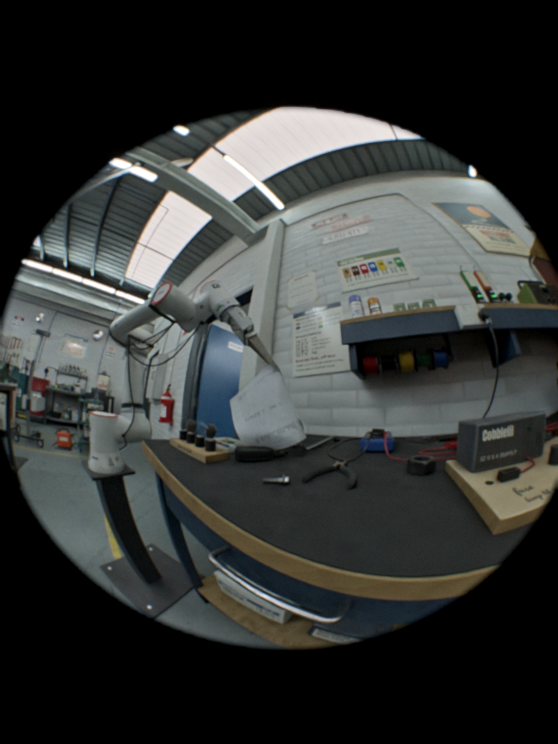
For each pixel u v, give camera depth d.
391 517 0.100
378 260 0.728
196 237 2.187
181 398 1.665
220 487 0.175
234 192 1.326
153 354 3.154
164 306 0.339
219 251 2.377
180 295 0.358
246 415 0.376
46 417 0.987
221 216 1.158
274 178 1.119
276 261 1.148
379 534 0.080
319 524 0.108
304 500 0.158
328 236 0.977
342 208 0.973
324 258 0.957
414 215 0.577
